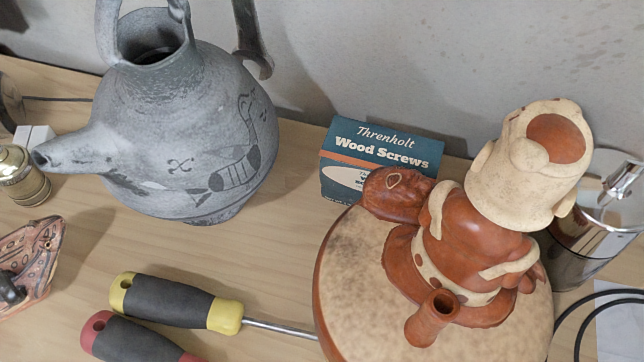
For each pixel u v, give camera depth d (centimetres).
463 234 26.1
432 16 39.3
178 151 33.4
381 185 35.0
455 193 27.4
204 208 36.5
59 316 41.5
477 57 41.3
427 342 30.5
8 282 37.2
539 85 41.9
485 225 25.7
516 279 27.8
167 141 33.1
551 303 34.1
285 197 47.1
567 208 24.2
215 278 43.1
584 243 34.3
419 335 29.8
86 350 37.9
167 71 31.1
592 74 39.6
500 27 38.4
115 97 33.9
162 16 33.0
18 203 45.7
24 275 39.4
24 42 57.3
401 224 35.0
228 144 34.8
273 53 47.6
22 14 49.2
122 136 33.3
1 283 37.0
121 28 32.5
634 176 31.2
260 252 44.3
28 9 52.2
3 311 39.5
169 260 43.9
